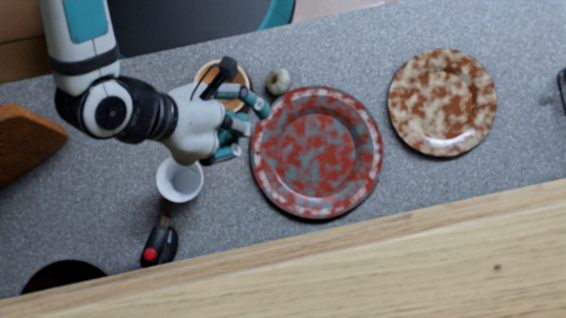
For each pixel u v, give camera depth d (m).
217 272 0.963
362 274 0.645
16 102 1.687
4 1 2.618
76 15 0.975
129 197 1.677
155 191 1.678
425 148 1.665
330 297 0.644
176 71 1.690
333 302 0.644
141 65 1.691
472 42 1.693
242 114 1.196
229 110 1.214
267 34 1.694
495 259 0.645
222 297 0.644
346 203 1.659
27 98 1.687
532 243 0.646
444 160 1.681
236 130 1.158
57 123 1.685
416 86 1.684
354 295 0.644
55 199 1.677
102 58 1.010
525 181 1.679
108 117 1.029
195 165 1.585
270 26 2.368
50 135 1.543
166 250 1.593
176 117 1.107
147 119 1.077
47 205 1.676
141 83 1.076
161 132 1.105
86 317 0.643
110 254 1.671
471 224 0.647
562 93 1.664
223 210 1.676
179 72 1.690
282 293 0.644
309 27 1.695
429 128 1.679
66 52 0.991
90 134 1.036
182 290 0.644
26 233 1.673
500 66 1.691
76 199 1.677
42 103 1.687
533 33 1.694
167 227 1.661
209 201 1.677
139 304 0.643
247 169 1.680
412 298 0.644
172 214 1.675
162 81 1.689
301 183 1.673
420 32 1.694
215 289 0.644
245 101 1.211
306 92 1.670
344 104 1.670
